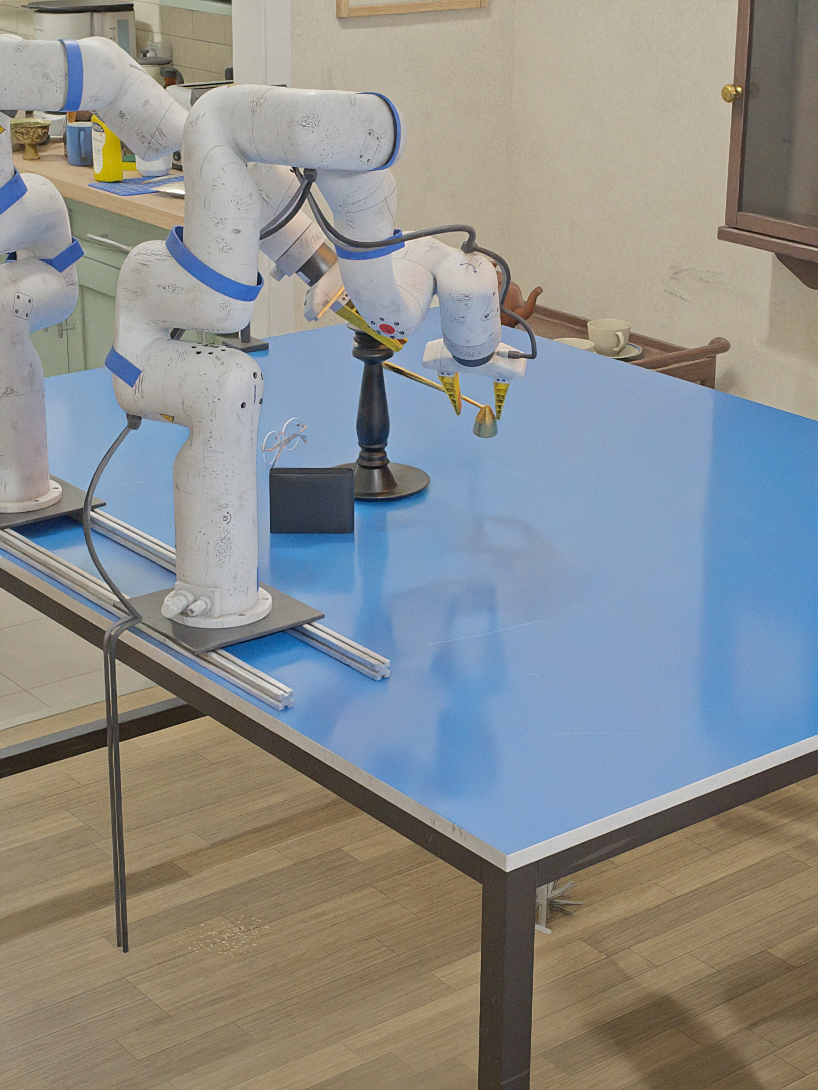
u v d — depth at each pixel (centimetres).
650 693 226.3
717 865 365.5
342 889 356.6
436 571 260.8
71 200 491.4
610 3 417.2
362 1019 319.2
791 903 353.3
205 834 374.8
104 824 378.1
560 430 318.1
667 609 249.4
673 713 221.5
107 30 548.3
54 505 275.4
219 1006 322.2
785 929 345.3
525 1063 203.6
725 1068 307.7
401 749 212.7
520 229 453.7
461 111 439.2
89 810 383.2
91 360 501.7
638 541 271.8
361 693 225.7
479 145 444.9
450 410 327.8
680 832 376.9
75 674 441.4
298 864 364.7
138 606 242.0
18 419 270.0
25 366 268.3
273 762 402.5
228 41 527.3
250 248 226.8
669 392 338.5
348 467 297.7
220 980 329.2
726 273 407.3
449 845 200.8
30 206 265.8
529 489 291.4
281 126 223.2
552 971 332.5
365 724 218.3
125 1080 303.7
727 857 368.3
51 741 360.4
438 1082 303.8
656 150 415.5
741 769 210.4
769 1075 306.2
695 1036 315.5
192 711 376.9
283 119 223.0
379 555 266.1
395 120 233.4
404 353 360.3
